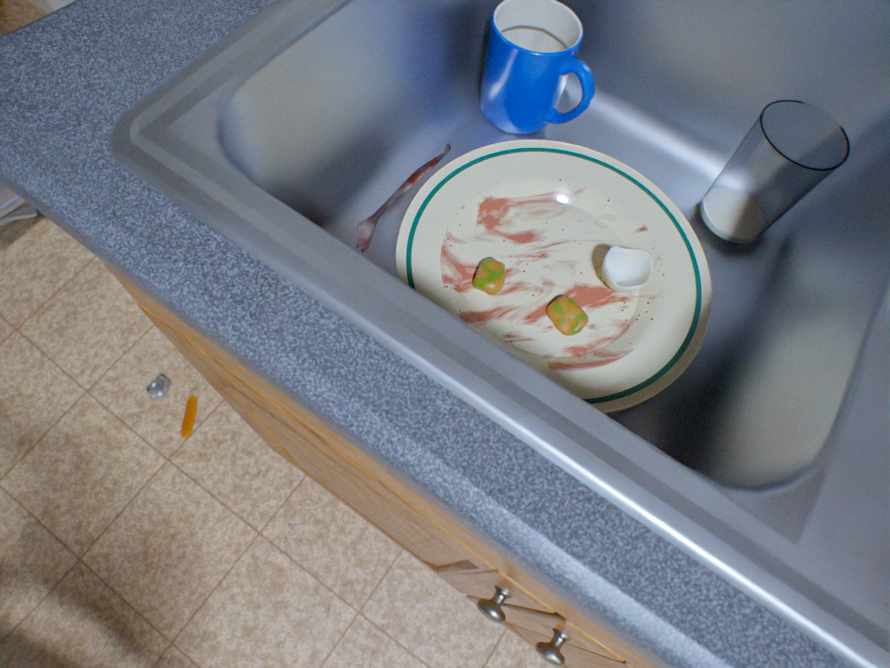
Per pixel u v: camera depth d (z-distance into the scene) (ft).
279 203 0.891
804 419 0.906
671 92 1.663
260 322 0.809
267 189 1.217
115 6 1.063
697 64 1.551
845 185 1.393
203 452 3.661
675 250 1.513
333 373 0.786
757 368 1.217
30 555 3.315
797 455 0.848
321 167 1.375
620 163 1.613
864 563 0.730
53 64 0.989
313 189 1.398
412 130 1.652
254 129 1.096
